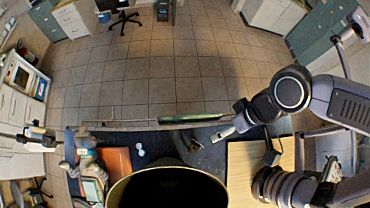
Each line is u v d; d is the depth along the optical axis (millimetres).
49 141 382
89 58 1393
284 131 603
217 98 1441
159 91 1379
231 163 506
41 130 361
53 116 1084
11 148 348
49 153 930
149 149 499
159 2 1513
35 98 857
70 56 1363
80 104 1203
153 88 1381
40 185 668
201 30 1746
